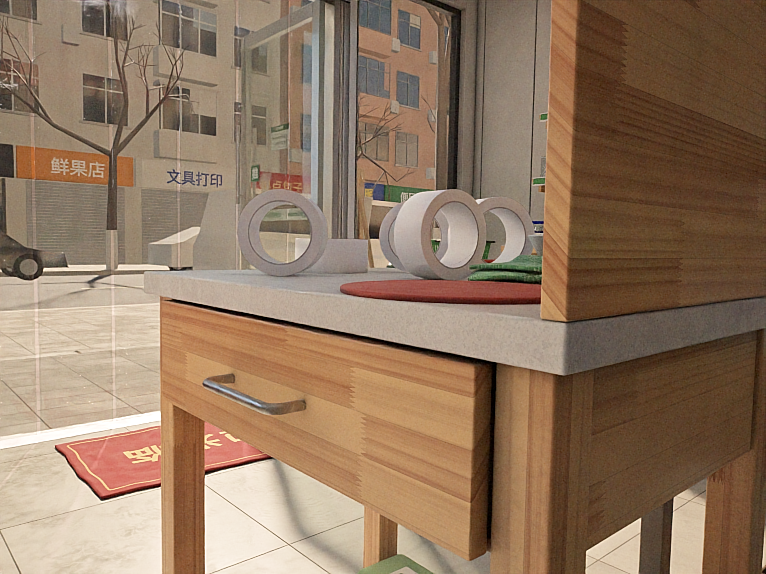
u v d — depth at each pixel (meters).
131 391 3.346
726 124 0.455
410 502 0.423
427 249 0.675
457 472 0.389
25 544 1.649
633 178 0.364
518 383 0.368
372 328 0.449
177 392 0.730
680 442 0.485
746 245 0.500
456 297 0.422
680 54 0.396
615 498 0.417
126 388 3.413
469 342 0.378
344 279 0.693
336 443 0.487
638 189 0.369
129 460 2.277
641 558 0.797
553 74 0.326
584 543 0.382
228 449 2.418
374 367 0.448
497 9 4.000
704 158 0.432
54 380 3.576
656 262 0.391
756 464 0.600
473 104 4.152
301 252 0.851
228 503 1.931
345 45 3.374
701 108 0.423
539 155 3.791
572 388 0.361
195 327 0.685
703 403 0.512
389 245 0.878
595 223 0.338
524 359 0.347
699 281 0.440
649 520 0.787
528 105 3.840
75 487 2.035
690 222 0.423
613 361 0.362
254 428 0.589
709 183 0.441
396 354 0.429
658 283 0.395
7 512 1.840
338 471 0.486
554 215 0.329
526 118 3.855
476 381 0.376
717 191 0.452
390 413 0.436
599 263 0.344
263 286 0.569
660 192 0.389
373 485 0.453
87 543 1.661
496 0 4.004
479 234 0.725
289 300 0.534
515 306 0.410
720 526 0.624
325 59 3.440
